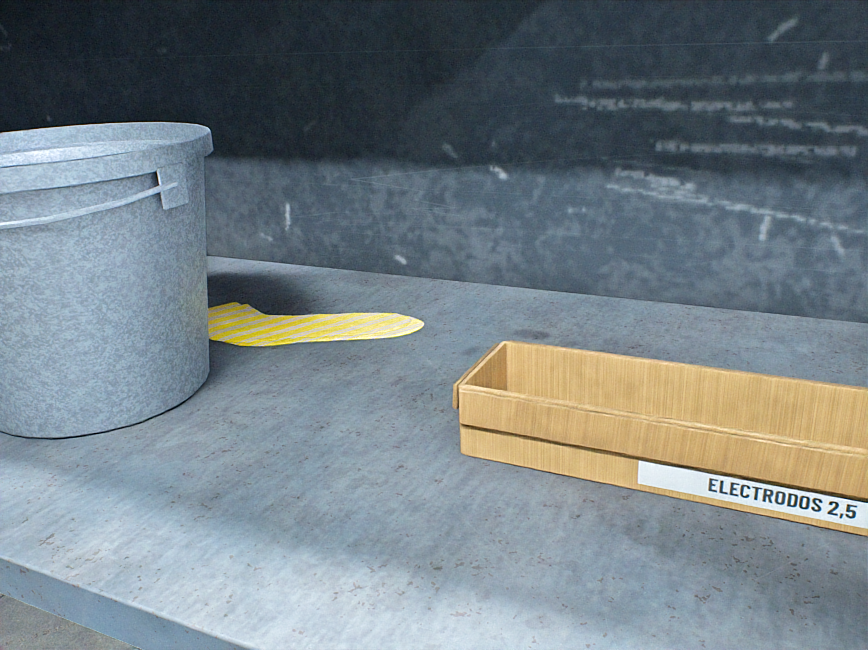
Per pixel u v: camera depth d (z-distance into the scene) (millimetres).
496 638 355
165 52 958
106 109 1032
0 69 1092
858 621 354
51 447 542
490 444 493
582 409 454
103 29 988
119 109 1022
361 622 369
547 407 461
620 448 447
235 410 582
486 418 481
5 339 513
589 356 526
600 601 374
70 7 999
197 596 391
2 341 514
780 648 341
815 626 352
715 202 738
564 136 779
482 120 811
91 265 504
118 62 995
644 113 739
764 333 673
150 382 562
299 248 971
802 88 675
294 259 981
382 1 814
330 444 528
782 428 486
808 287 728
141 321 540
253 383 626
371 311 771
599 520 435
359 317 744
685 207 752
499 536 425
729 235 743
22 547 435
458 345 680
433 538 427
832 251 709
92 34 998
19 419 544
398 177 877
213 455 522
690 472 439
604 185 779
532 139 795
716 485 435
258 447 529
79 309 511
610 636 353
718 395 496
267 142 938
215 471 502
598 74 745
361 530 436
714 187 734
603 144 765
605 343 669
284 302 809
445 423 549
